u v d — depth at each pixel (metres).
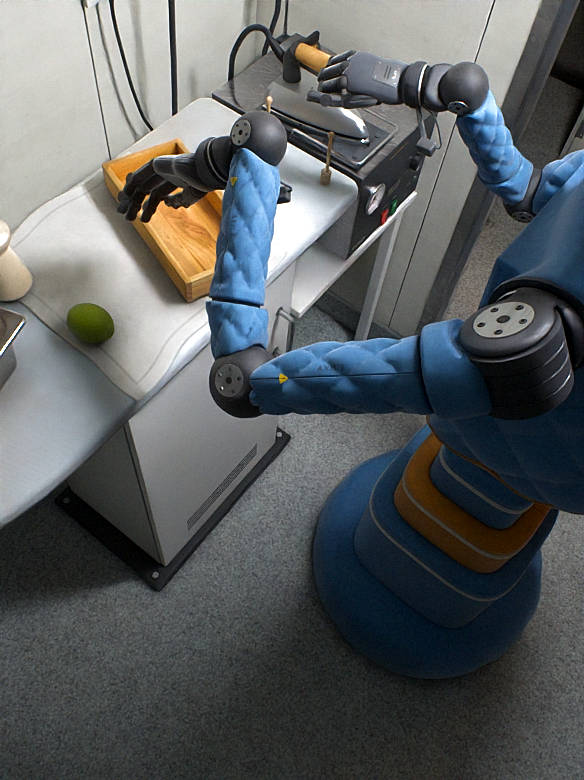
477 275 2.411
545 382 0.692
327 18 1.529
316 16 1.543
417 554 1.408
